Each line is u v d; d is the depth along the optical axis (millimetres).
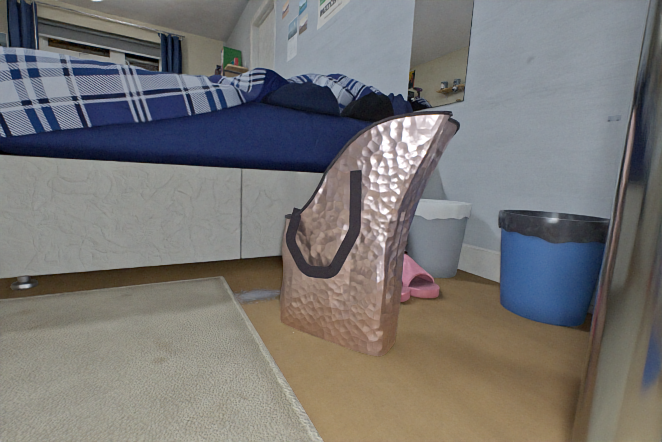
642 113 162
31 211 730
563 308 715
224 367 500
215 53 4844
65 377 458
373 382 492
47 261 758
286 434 377
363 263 558
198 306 719
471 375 522
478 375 523
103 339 563
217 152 919
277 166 1044
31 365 481
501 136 1025
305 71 2347
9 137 705
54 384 442
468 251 1129
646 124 159
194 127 876
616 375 170
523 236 740
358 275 566
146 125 820
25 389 430
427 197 1313
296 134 1022
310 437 374
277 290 860
